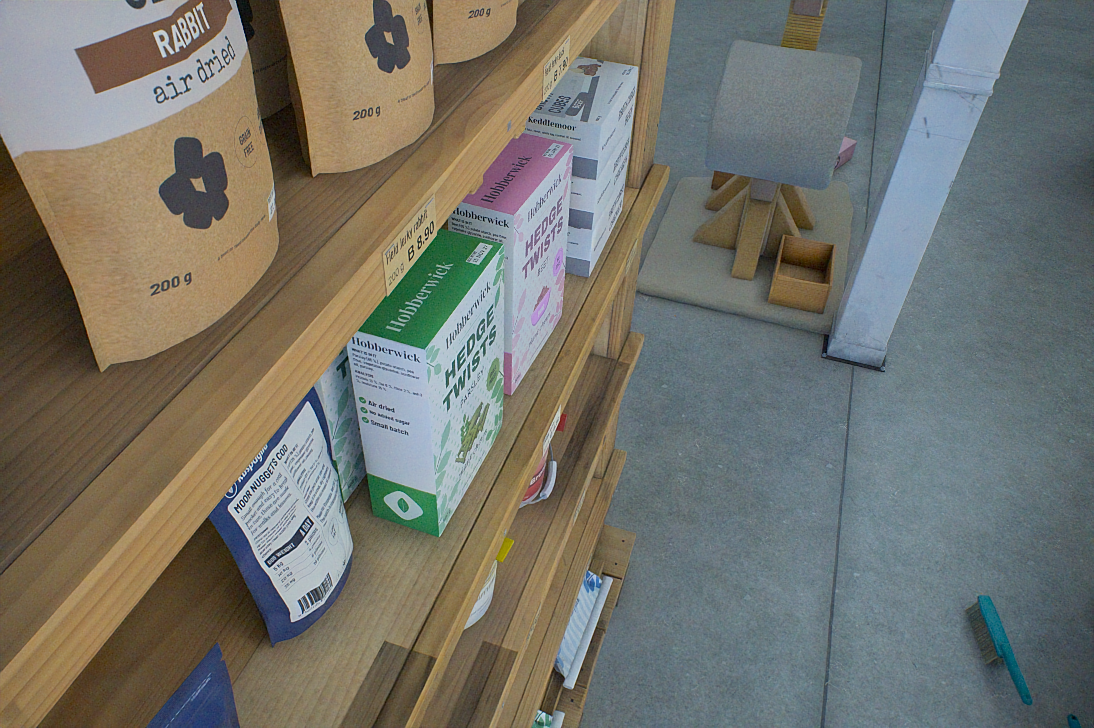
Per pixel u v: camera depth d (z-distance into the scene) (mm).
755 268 3028
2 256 396
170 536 303
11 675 247
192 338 358
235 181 347
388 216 435
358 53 432
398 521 822
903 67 4696
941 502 2363
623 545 2039
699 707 1889
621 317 1506
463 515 837
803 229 3308
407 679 707
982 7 2049
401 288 713
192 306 352
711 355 2795
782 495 2357
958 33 2100
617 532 2068
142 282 327
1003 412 2648
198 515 317
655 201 1320
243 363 347
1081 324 3004
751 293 2978
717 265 3099
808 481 2400
